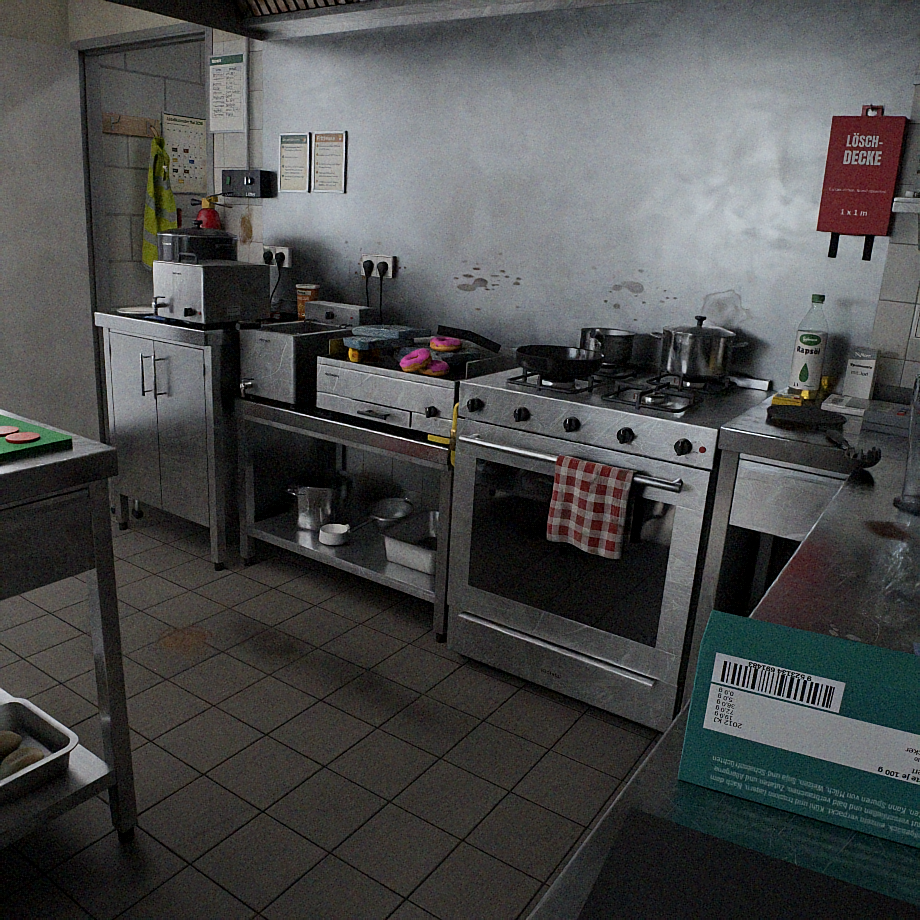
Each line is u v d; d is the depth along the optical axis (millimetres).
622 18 2375
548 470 2107
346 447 3374
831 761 558
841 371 2247
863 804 555
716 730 588
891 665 557
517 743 2095
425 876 1641
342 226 3141
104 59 4040
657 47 2338
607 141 2484
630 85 2407
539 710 2245
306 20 2917
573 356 2299
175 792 1836
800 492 1734
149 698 2184
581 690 2204
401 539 2686
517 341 2813
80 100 3923
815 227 2205
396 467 3243
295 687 2287
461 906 1571
